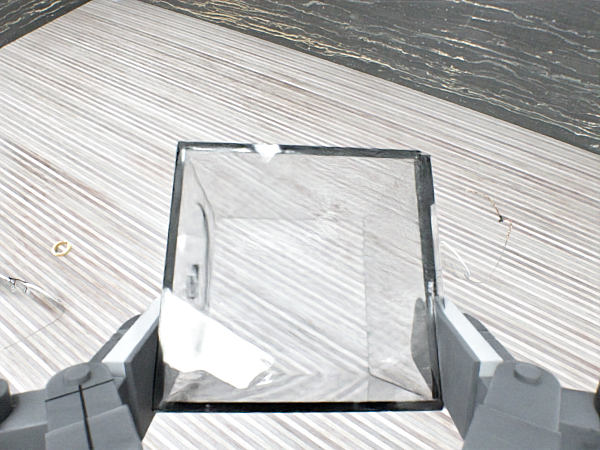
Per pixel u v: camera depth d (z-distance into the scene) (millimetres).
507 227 457
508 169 514
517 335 380
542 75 498
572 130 525
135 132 568
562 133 536
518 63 504
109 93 627
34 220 474
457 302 402
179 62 678
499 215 458
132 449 53
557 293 406
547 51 475
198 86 634
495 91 548
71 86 642
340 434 331
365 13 573
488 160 524
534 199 482
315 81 637
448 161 524
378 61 619
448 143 545
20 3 719
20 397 78
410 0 524
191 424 337
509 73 520
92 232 462
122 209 482
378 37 589
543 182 499
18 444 70
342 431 332
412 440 327
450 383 97
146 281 421
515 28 477
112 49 709
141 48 709
